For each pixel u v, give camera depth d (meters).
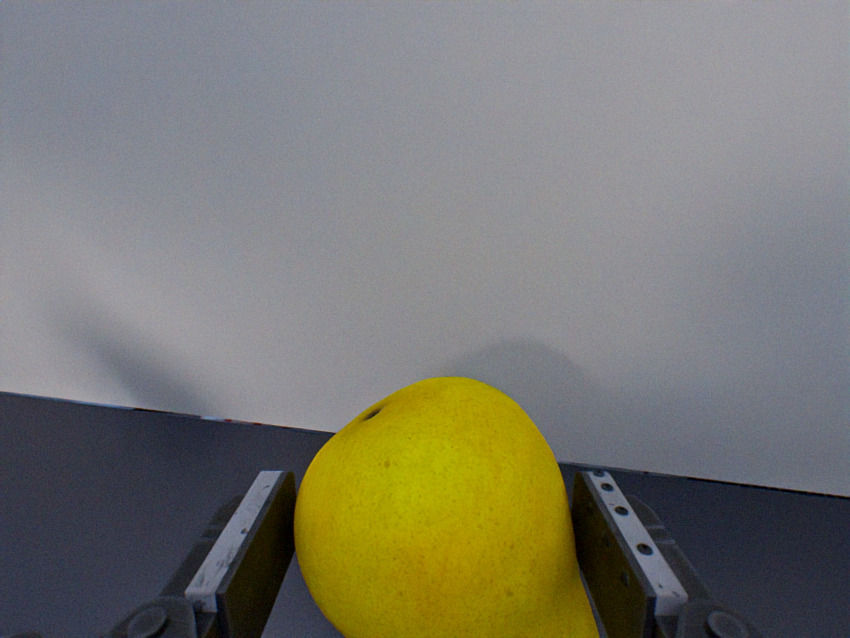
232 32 0.109
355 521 0.085
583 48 0.102
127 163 0.136
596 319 0.155
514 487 0.087
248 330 0.180
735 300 0.143
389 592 0.082
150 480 0.202
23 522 0.187
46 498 0.195
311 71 0.112
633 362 0.166
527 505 0.087
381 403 0.117
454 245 0.142
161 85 0.119
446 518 0.081
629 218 0.128
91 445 0.214
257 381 0.202
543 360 0.171
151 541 0.183
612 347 0.162
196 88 0.119
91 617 0.163
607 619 0.089
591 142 0.116
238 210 0.143
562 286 0.147
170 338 0.189
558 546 0.093
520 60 0.105
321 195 0.135
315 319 0.171
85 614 0.164
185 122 0.125
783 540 0.192
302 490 0.102
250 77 0.115
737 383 0.167
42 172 0.142
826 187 0.116
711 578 0.180
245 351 0.189
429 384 0.113
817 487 0.205
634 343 0.160
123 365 0.206
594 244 0.135
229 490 0.200
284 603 0.168
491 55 0.105
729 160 0.115
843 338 0.147
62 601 0.167
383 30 0.105
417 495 0.083
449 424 0.093
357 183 0.131
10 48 0.118
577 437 0.201
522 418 0.103
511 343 0.167
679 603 0.073
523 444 0.096
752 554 0.187
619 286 0.144
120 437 0.218
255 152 0.129
